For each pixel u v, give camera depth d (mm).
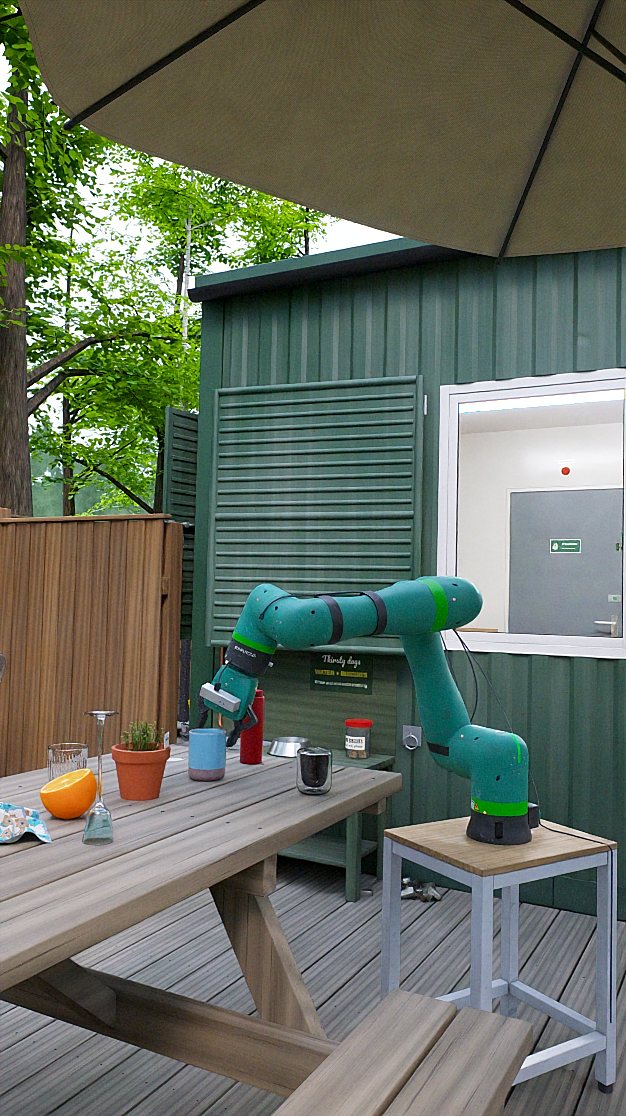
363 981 2549
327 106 1678
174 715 3967
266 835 1446
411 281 3626
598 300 3255
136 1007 1566
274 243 18818
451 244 2150
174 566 3967
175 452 4203
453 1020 1420
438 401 3538
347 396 3580
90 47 1465
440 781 3452
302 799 1707
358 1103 1179
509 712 3331
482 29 1569
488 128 1803
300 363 3848
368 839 3586
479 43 1597
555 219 2082
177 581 3987
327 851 3381
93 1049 2134
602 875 2024
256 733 2053
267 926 1500
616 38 1619
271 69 1595
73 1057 2095
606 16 1585
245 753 2050
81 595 4110
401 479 3482
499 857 1890
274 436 3685
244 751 2052
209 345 4088
